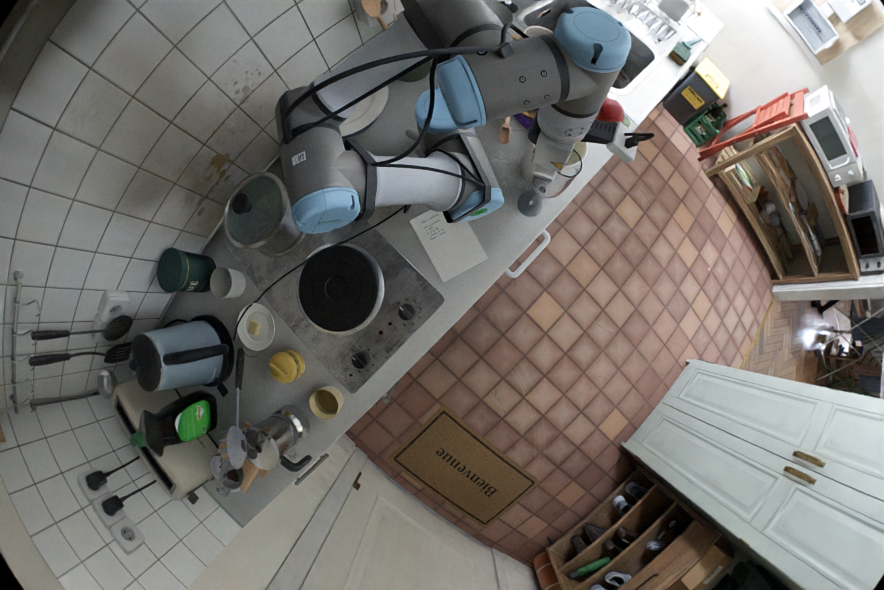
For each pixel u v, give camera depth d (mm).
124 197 324
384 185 330
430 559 1059
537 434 1487
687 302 1514
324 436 601
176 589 260
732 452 787
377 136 625
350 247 601
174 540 373
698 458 932
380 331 605
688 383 1331
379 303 602
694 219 1533
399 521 1182
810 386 589
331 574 674
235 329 594
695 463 927
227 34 285
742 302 1514
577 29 159
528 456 1482
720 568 530
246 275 613
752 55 824
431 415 1491
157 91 257
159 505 415
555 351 1503
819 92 515
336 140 292
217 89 357
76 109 141
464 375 1499
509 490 1468
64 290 265
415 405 1492
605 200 1533
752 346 1501
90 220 272
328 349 604
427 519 1350
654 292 1515
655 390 1495
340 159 287
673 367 1499
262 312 602
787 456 524
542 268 1518
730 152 1437
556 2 668
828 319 1510
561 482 1475
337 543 823
